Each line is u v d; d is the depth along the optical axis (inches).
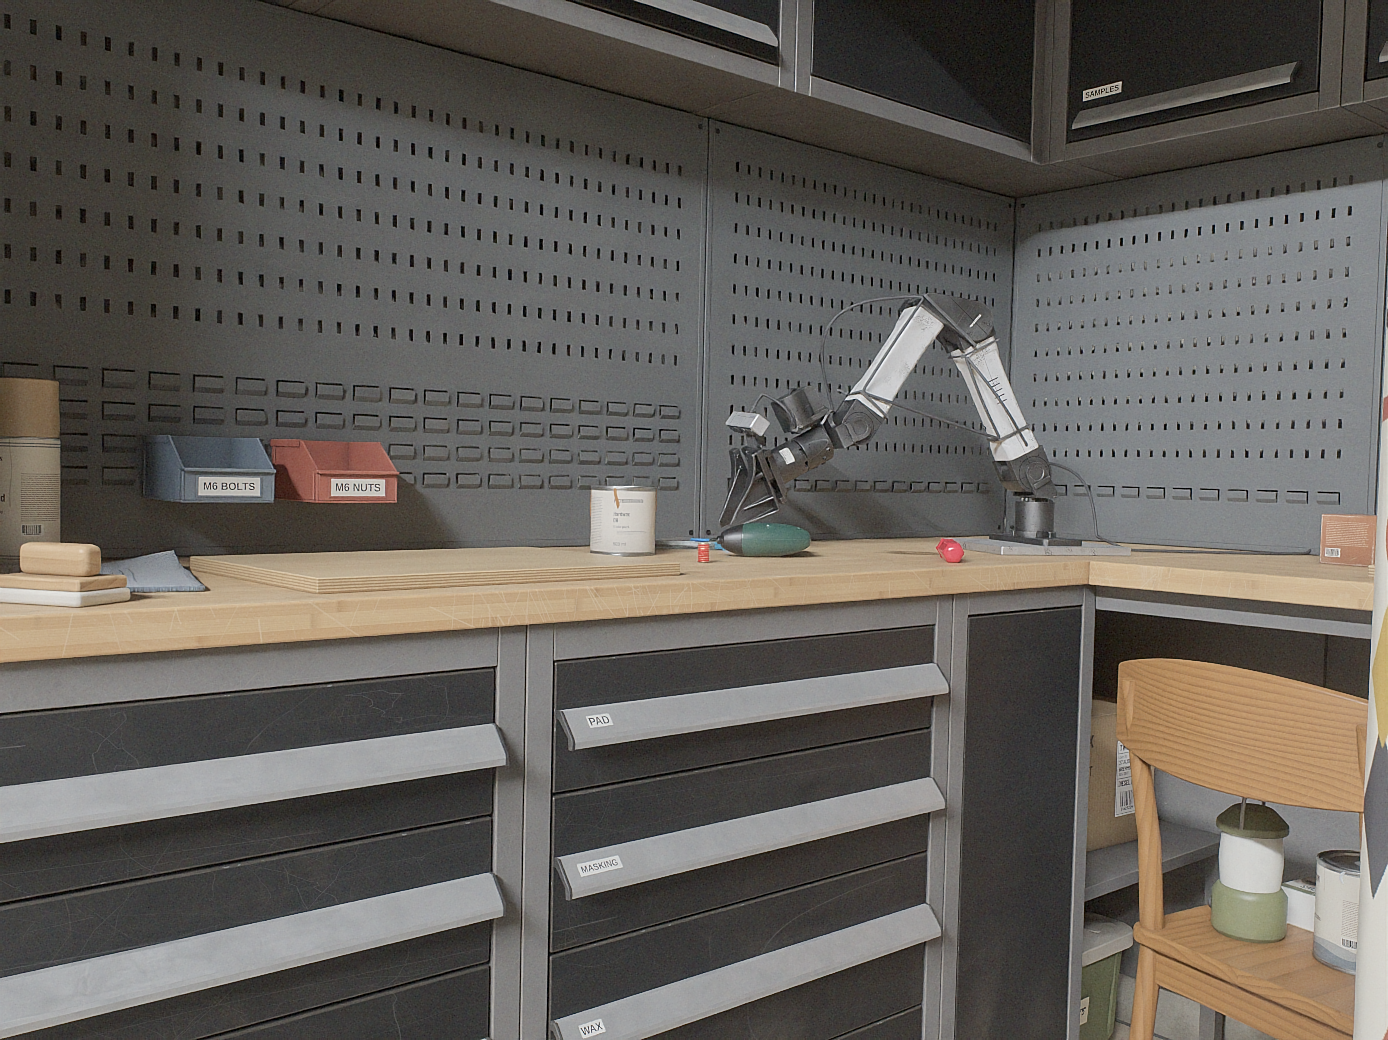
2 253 55.20
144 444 58.71
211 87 60.62
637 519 68.37
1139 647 96.84
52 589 39.64
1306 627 65.80
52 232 56.45
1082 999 89.77
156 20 58.86
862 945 61.87
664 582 53.19
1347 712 56.69
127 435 61.90
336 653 44.29
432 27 65.55
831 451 77.97
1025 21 89.12
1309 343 84.44
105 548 58.53
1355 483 82.32
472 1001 48.62
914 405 95.10
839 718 61.27
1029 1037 72.99
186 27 59.74
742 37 72.13
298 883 43.84
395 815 46.11
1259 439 87.08
